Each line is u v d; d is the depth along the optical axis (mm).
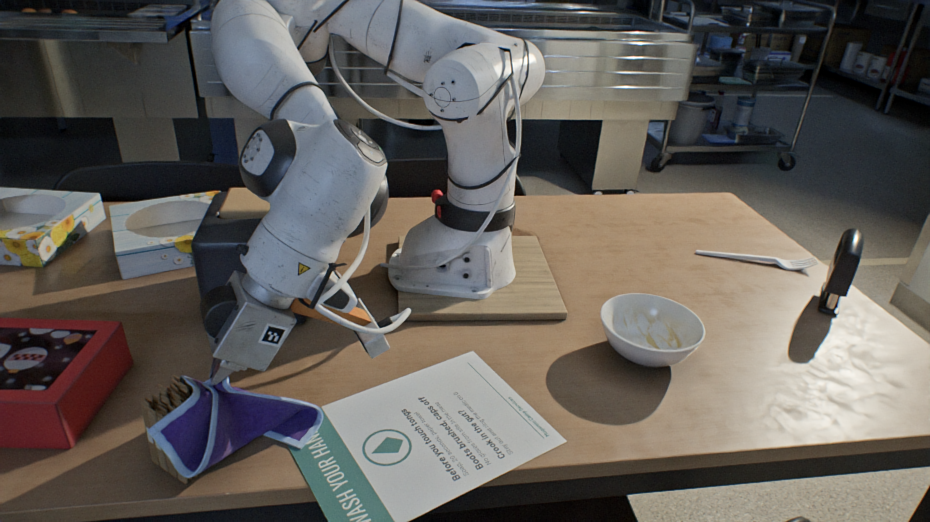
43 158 3455
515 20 3387
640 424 808
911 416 846
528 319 1001
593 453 760
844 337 1004
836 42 5932
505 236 1034
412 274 1041
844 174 3866
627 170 3263
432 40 939
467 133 895
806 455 799
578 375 888
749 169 3861
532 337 963
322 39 985
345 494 688
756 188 3584
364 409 806
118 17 2551
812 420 830
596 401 842
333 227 632
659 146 3709
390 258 1110
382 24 941
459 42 954
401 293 1028
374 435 767
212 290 662
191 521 707
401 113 2912
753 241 1297
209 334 647
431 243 1019
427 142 4011
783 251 1263
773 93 5688
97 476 694
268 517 722
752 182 3666
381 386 846
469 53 856
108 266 1085
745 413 836
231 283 678
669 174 3715
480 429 785
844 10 6306
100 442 737
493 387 855
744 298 1095
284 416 764
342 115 2876
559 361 914
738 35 6026
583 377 885
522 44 952
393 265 1043
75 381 727
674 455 764
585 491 783
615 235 1290
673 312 959
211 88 2671
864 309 1082
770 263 1215
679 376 897
